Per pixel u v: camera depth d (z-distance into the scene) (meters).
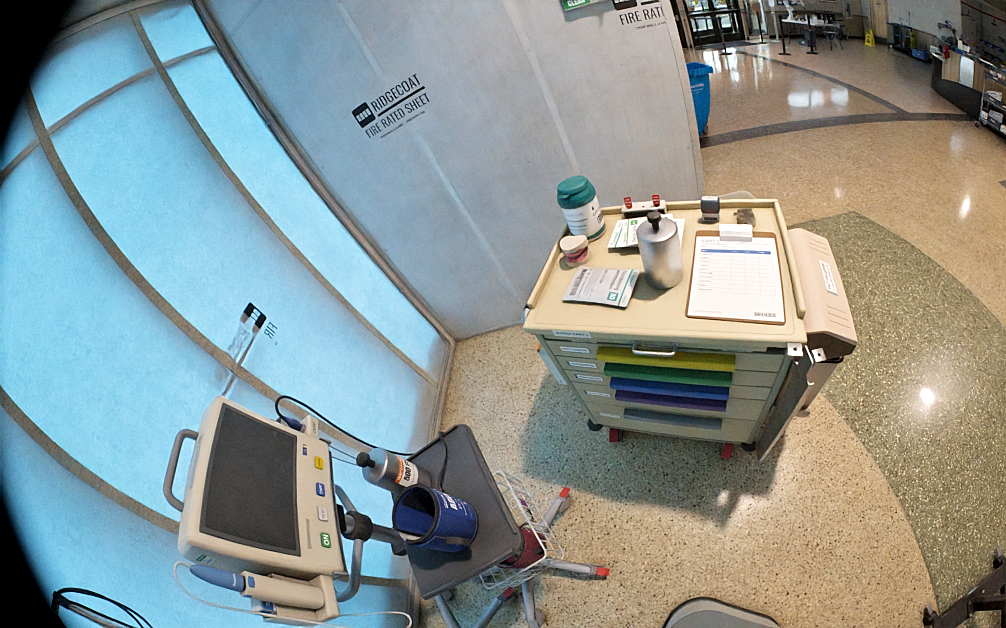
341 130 1.153
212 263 0.761
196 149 0.660
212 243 0.763
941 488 0.589
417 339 1.894
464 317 2.113
